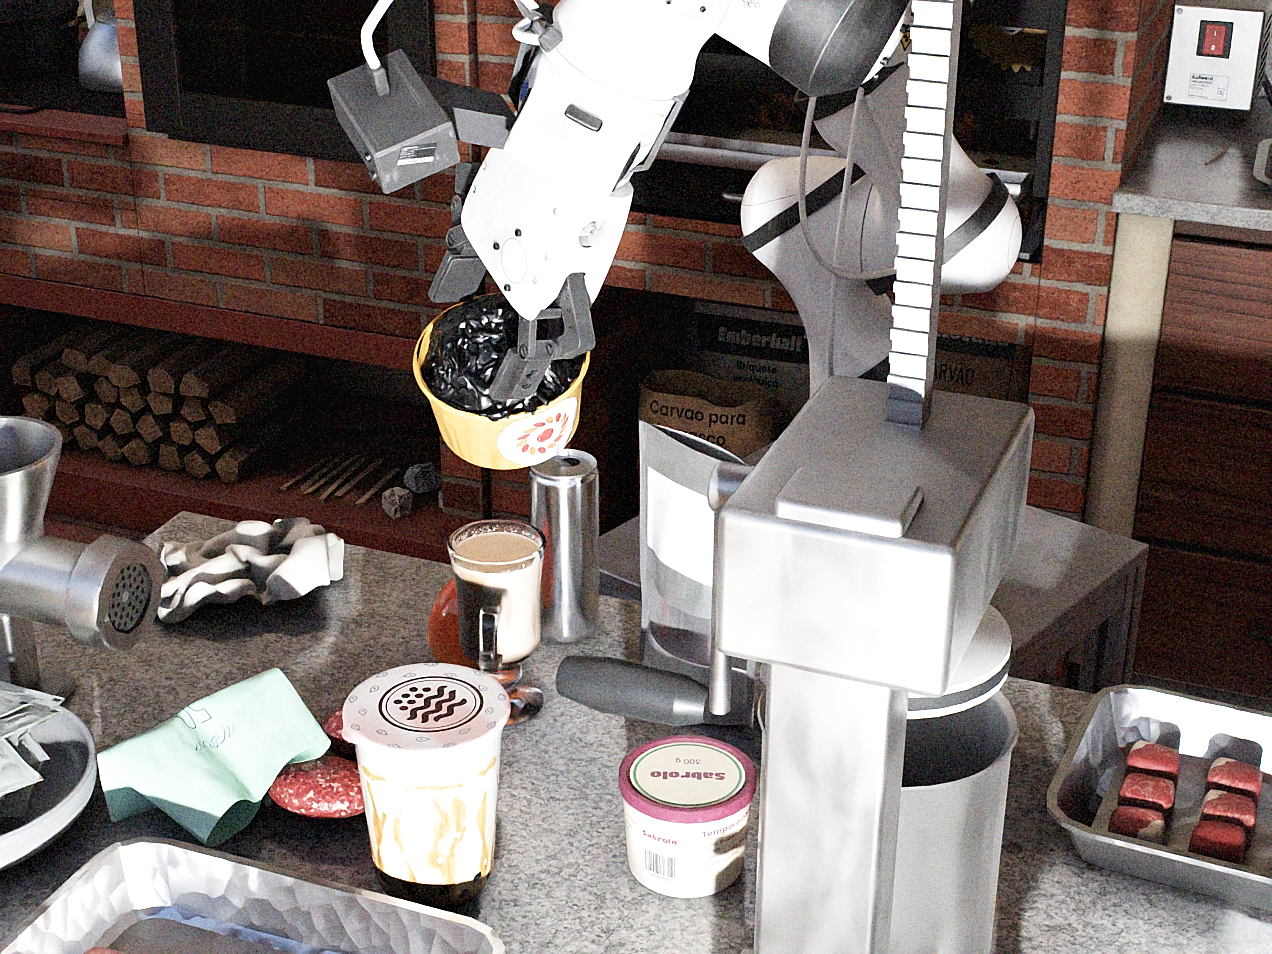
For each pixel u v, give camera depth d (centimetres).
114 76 362.0
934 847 100.5
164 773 140.7
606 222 115.5
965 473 91.4
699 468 148.7
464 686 131.5
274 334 345.8
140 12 326.2
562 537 161.0
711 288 312.5
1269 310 281.0
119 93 363.8
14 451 152.5
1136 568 194.8
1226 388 288.0
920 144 89.8
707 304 364.2
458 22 308.0
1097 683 200.4
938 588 85.4
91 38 363.7
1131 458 300.0
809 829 93.8
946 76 88.4
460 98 107.8
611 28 106.5
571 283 116.5
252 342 348.3
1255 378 285.8
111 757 141.7
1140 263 287.3
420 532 358.2
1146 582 305.2
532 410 123.9
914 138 89.8
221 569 169.3
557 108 107.8
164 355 378.0
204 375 368.5
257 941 130.5
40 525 150.0
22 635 153.9
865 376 179.2
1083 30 274.8
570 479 159.0
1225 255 280.2
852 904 94.6
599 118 108.4
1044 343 295.6
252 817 142.1
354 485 374.3
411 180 106.2
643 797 132.4
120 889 132.2
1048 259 290.0
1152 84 298.0
